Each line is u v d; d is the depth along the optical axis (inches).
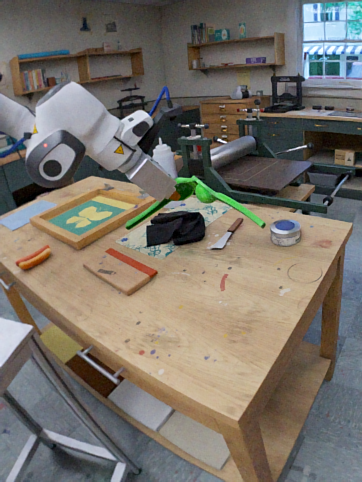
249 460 21.99
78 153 17.42
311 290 28.91
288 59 139.52
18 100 95.76
